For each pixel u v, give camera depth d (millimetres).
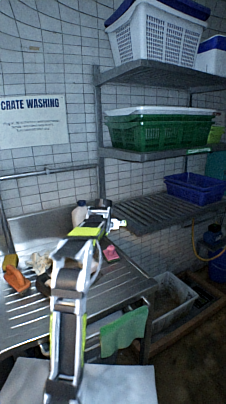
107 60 1107
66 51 987
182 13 839
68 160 1175
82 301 430
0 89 901
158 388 1186
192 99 1497
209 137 1222
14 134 996
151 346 1373
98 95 1131
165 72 958
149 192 1557
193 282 2013
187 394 1167
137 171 1441
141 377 553
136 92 1258
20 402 524
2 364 706
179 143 1052
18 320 738
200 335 1513
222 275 1988
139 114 878
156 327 1459
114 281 933
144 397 511
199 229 2034
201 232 2068
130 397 512
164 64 823
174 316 1531
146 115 881
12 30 857
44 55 944
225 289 1955
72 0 936
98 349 1013
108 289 886
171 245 1886
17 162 1046
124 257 1094
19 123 991
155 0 760
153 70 943
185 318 1630
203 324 1609
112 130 1133
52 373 401
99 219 618
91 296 852
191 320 1556
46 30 913
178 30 872
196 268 2230
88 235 492
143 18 771
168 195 1536
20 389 542
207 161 1737
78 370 373
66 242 471
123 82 1159
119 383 540
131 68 824
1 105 923
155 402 504
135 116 897
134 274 972
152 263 1827
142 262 1756
